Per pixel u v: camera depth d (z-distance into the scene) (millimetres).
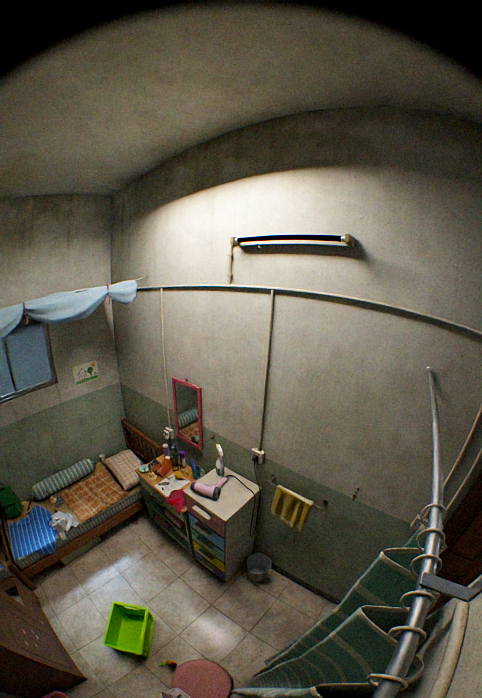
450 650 85
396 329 880
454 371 770
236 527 1603
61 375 2060
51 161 743
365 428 1119
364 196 718
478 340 661
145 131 762
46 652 717
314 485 1431
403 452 1024
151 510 2397
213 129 834
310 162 763
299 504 1452
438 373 820
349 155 647
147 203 1466
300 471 1464
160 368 2019
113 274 2063
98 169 1096
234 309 1361
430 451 932
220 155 982
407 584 209
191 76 349
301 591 1832
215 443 1887
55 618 1256
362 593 267
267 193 961
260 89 460
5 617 614
